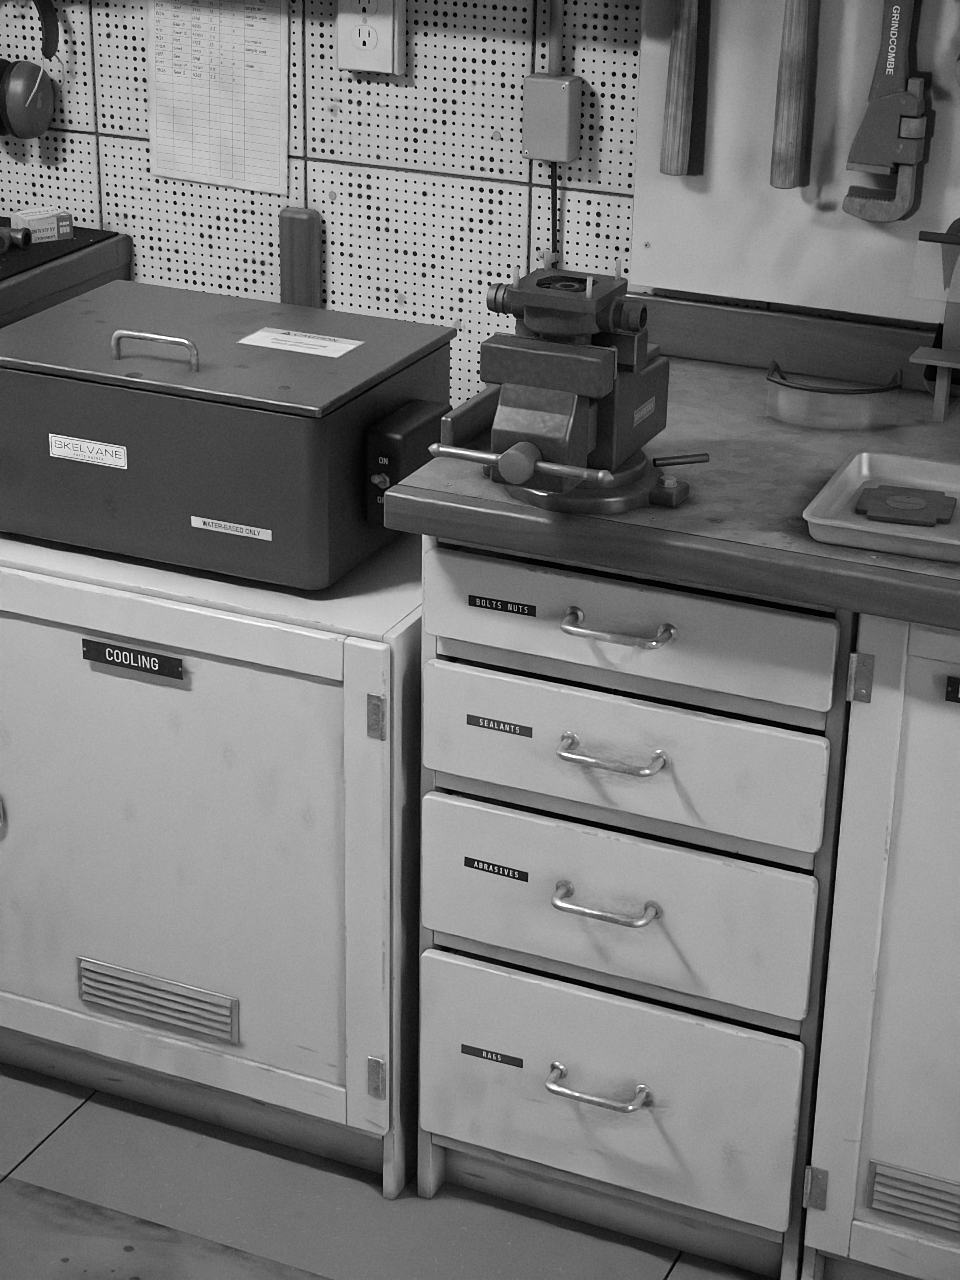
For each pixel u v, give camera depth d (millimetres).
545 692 2411
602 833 2450
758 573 2203
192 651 2566
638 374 2319
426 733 2492
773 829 2357
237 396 2484
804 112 2599
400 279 2927
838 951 2376
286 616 2511
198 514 2563
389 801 2535
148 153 3015
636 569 2256
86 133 3047
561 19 2696
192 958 2728
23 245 2945
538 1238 2689
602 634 2312
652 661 2345
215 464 2530
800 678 2283
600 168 2762
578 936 2503
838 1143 2460
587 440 2234
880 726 2266
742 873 2390
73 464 2610
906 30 2492
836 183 2613
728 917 2416
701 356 2770
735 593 2299
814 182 2623
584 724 2405
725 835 2403
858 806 2307
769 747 2325
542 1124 2616
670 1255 2665
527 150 2747
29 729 2706
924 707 2246
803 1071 2467
